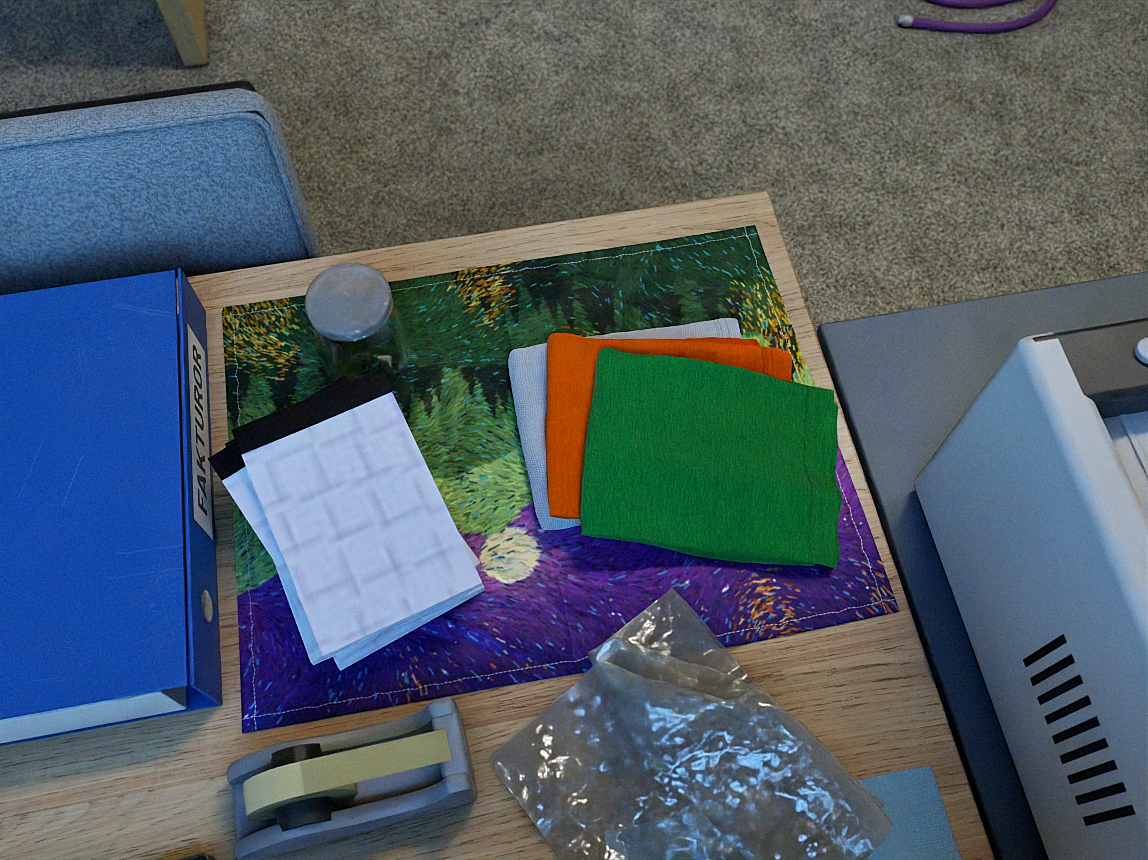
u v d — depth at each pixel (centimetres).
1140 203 180.3
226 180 80.9
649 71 192.9
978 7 200.6
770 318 83.5
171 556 68.3
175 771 68.2
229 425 79.1
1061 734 63.4
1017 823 69.9
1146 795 55.6
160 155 77.8
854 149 185.1
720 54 194.9
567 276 85.2
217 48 194.7
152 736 69.1
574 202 179.6
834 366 85.3
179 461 71.3
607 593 73.5
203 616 69.0
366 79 191.6
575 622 72.6
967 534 71.7
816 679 71.1
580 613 72.9
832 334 86.5
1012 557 65.9
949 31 197.8
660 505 73.7
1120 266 174.5
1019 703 68.2
